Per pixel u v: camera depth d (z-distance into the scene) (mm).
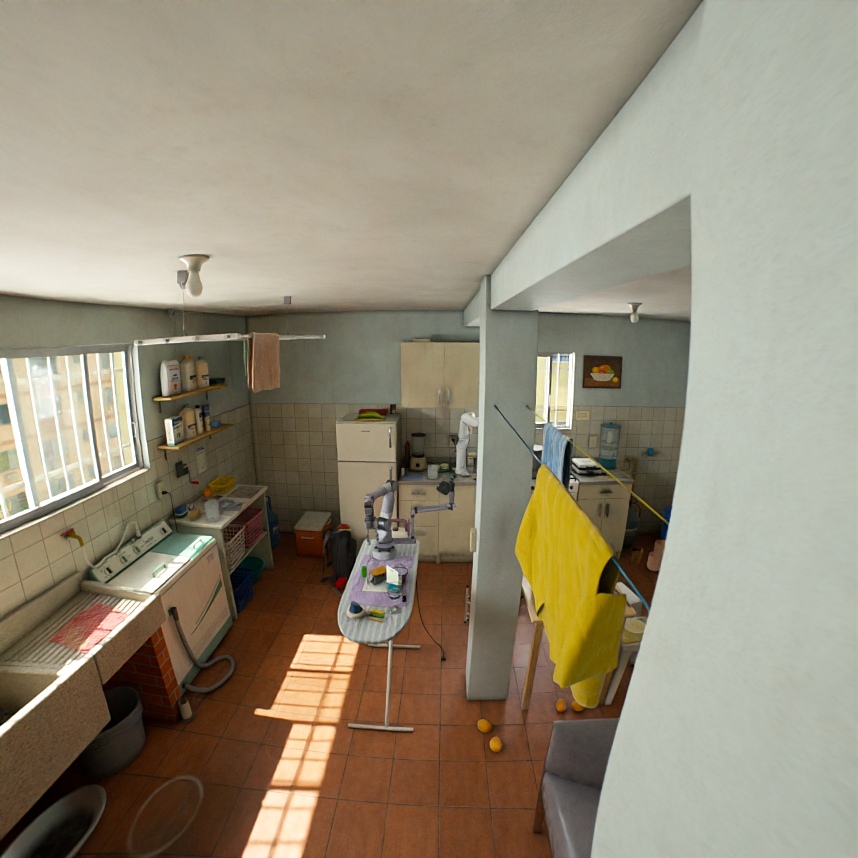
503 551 2090
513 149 565
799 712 170
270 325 4271
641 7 286
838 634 154
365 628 1796
